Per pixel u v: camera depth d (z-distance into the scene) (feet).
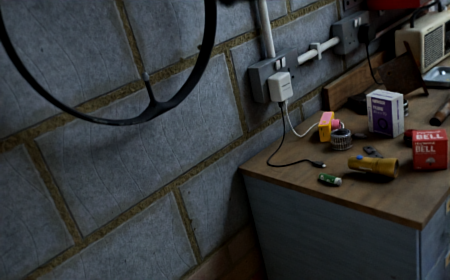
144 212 2.692
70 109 1.969
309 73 3.672
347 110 3.930
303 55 3.460
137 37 2.431
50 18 2.075
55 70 2.138
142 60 2.481
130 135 2.516
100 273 2.544
